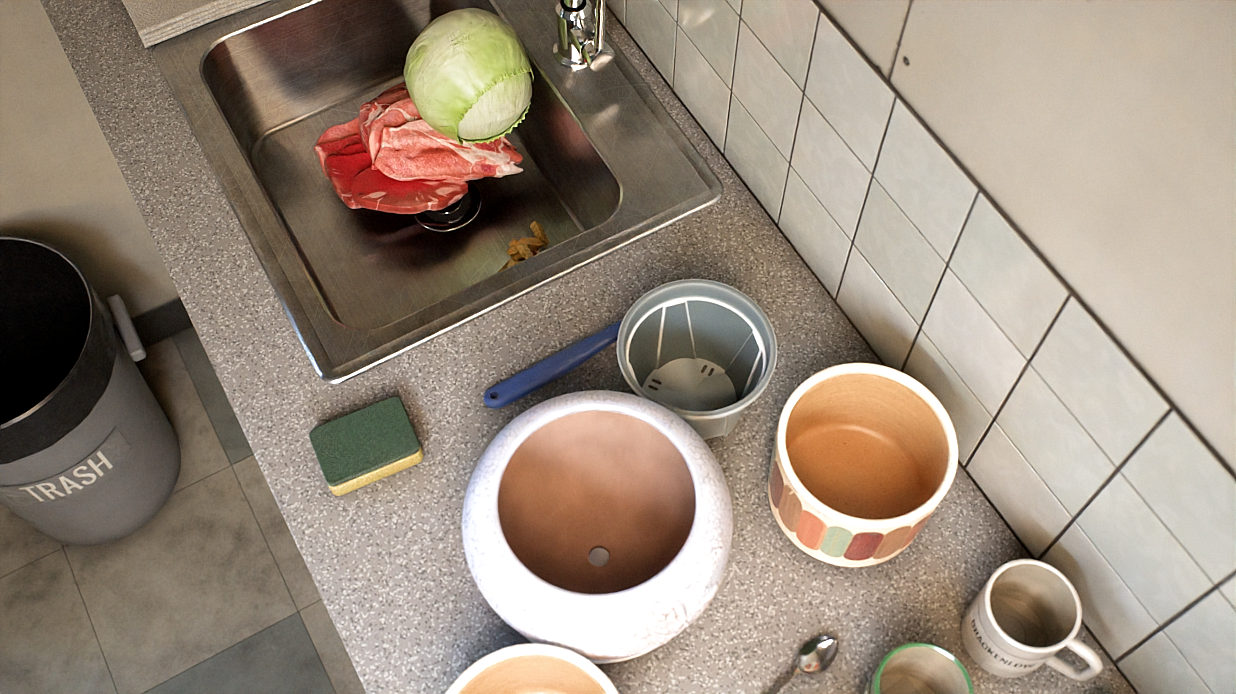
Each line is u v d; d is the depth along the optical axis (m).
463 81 1.417
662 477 1.178
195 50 1.500
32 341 2.079
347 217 1.589
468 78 1.417
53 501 1.944
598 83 1.476
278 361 1.294
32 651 2.054
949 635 1.154
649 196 1.396
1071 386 0.999
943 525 1.207
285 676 2.035
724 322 1.233
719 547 1.037
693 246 1.366
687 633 1.155
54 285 1.955
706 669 1.138
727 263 1.355
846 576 1.182
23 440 1.753
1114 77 0.804
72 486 1.925
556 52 1.490
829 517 1.078
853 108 1.111
